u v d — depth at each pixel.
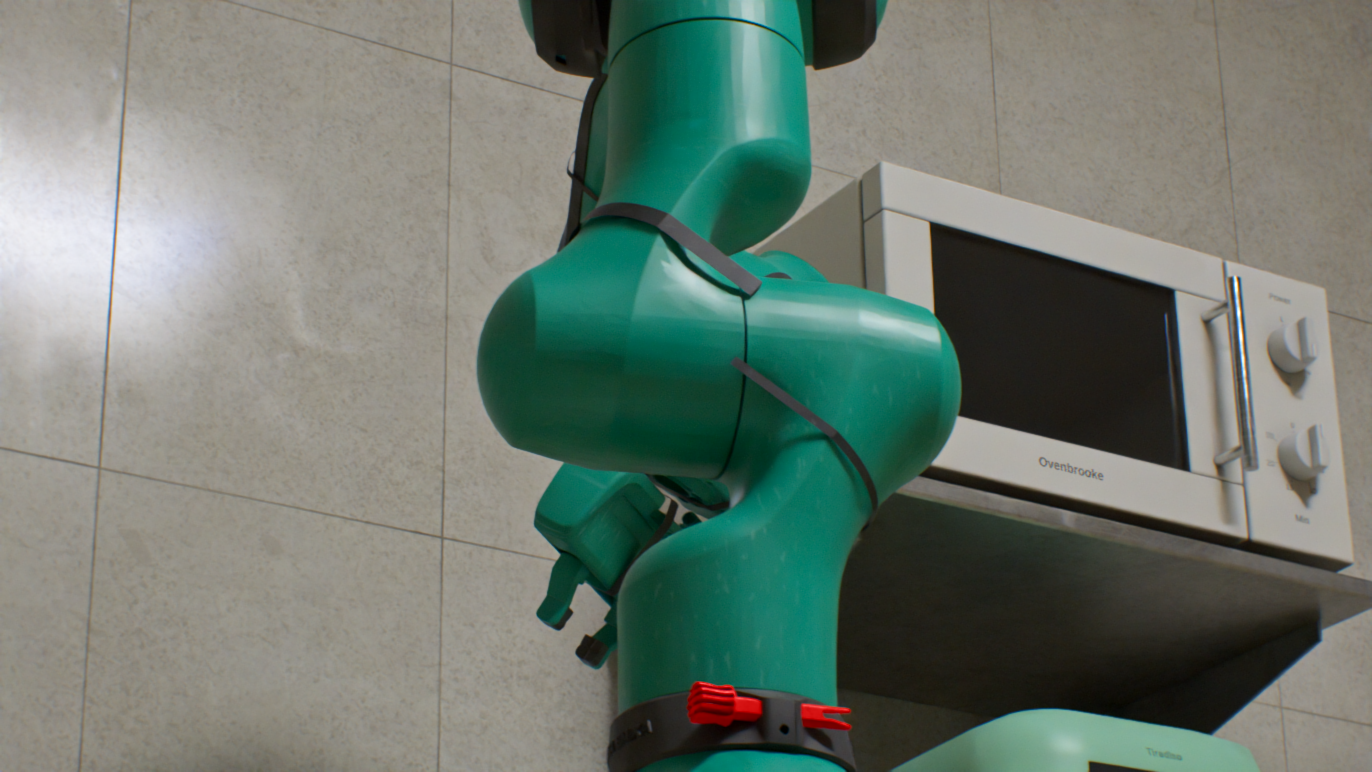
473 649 2.615
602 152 2.159
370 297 2.689
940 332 1.686
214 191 2.647
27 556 2.437
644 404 1.634
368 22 2.794
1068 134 3.201
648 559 1.616
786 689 1.573
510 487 2.693
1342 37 3.481
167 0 2.692
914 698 2.816
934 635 2.667
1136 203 3.216
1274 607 2.615
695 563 1.595
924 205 2.512
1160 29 3.331
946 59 3.150
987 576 2.542
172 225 2.613
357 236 2.705
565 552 2.261
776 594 1.591
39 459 2.473
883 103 3.083
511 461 2.703
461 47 2.838
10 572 2.425
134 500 2.503
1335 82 3.447
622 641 1.616
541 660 2.645
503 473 2.694
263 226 2.659
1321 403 2.667
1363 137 3.438
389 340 2.683
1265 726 3.045
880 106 3.079
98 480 2.493
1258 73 3.386
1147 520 2.524
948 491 2.405
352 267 2.691
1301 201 3.347
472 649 2.614
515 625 2.645
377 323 2.683
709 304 1.650
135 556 2.485
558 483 2.234
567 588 2.251
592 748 2.640
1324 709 3.094
